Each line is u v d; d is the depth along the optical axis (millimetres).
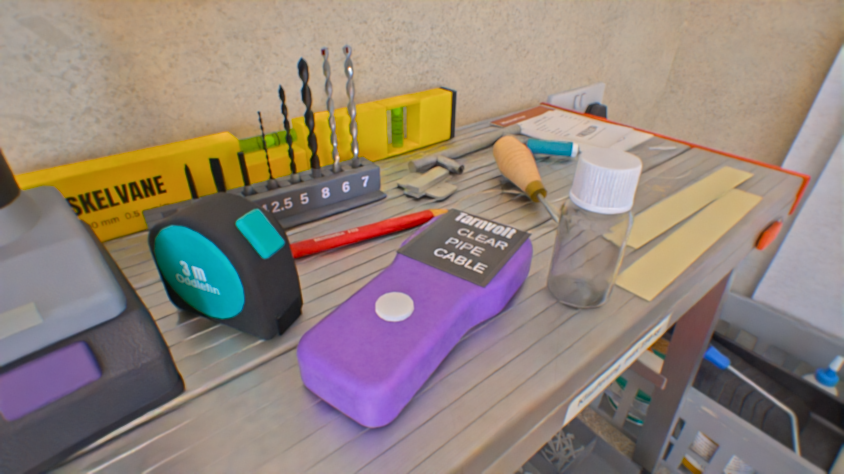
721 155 444
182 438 179
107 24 305
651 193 370
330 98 313
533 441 211
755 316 756
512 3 535
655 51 806
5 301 153
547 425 214
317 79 419
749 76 778
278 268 217
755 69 768
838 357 636
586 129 497
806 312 728
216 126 379
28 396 149
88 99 316
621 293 256
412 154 437
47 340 155
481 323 236
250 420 186
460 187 375
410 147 442
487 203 352
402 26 453
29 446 154
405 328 197
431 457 173
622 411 713
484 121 526
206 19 341
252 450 175
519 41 570
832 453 588
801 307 732
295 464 170
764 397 638
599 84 719
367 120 395
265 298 211
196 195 288
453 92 448
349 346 187
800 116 742
